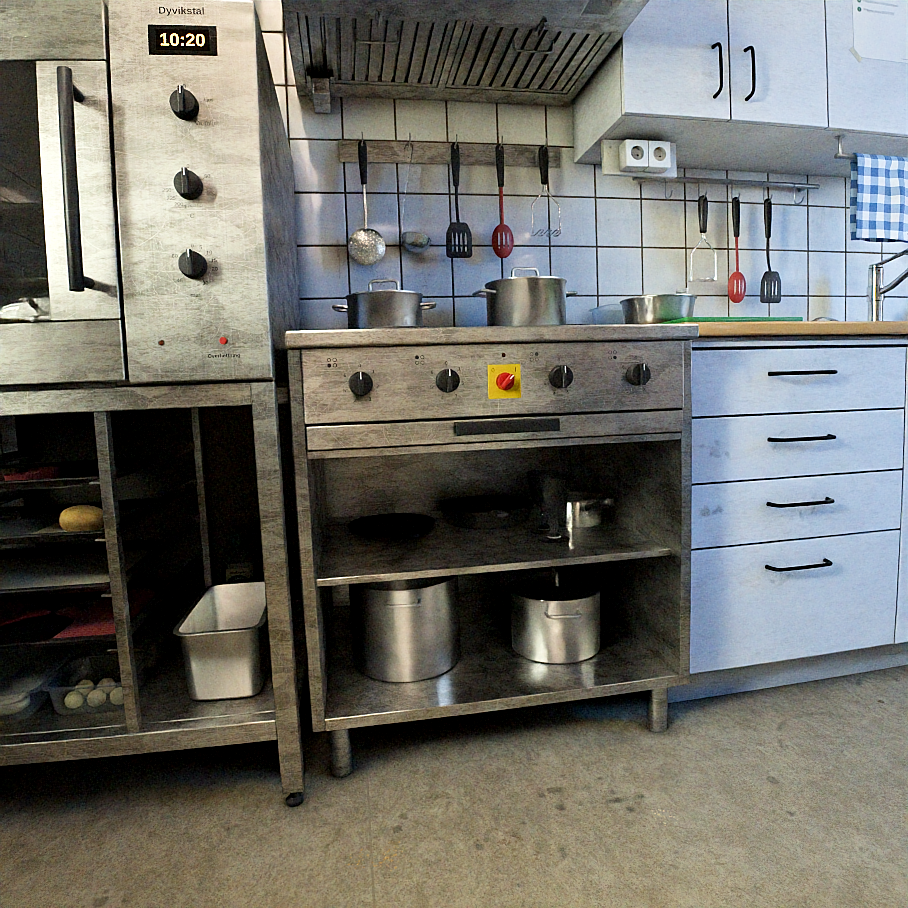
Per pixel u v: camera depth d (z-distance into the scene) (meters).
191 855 1.004
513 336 1.137
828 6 1.559
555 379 1.154
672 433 1.242
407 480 1.814
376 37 1.419
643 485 1.423
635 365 1.182
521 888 0.919
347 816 1.099
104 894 0.917
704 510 1.349
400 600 1.294
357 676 1.351
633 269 1.898
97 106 0.949
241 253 1.010
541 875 0.943
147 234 0.982
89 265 0.970
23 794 1.166
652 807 1.089
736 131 1.613
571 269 1.864
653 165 1.634
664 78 1.500
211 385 1.037
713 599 1.374
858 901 0.849
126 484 1.703
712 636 1.382
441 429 1.150
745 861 0.946
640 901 0.882
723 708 1.417
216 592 1.444
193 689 1.168
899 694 1.425
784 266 1.986
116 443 1.689
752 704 1.427
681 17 1.493
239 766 1.260
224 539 1.763
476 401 1.154
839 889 0.874
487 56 1.550
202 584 1.764
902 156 1.797
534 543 1.402
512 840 1.024
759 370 1.342
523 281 1.535
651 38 1.485
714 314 1.958
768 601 1.400
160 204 0.981
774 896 0.872
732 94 1.534
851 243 2.022
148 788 1.188
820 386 1.373
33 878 0.947
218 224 1.000
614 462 1.577
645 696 1.494
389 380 1.123
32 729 1.082
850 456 1.403
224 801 1.147
